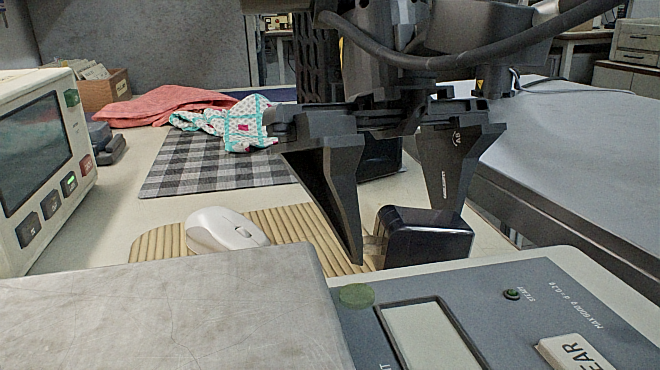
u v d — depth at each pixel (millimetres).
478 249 340
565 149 524
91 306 142
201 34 978
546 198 406
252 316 135
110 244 365
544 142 551
